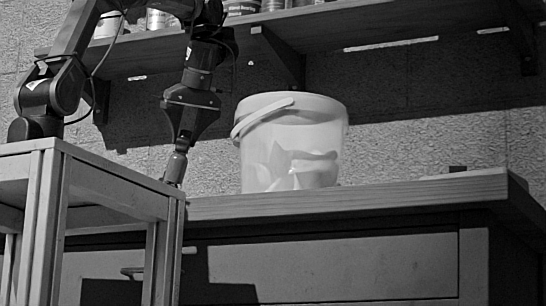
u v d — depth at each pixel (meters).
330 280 1.809
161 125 2.717
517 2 2.202
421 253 1.744
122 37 2.572
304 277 1.834
